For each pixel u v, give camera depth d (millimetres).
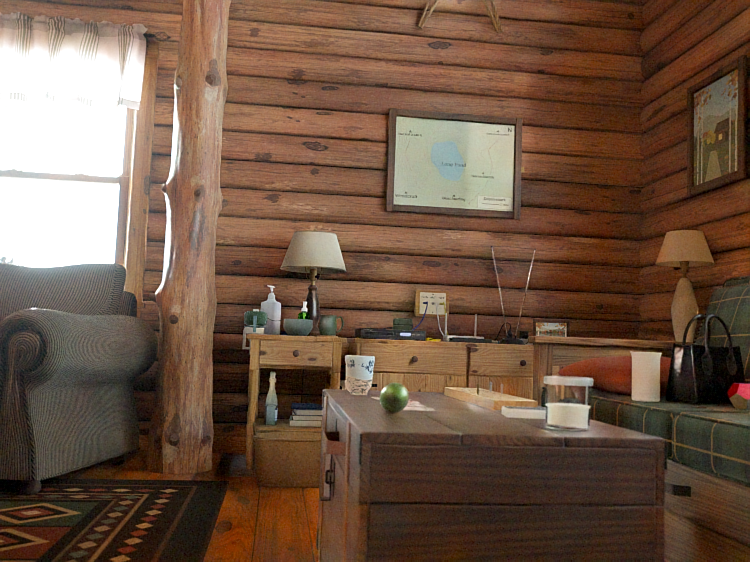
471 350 3484
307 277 3837
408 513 1127
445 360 3464
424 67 3991
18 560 1830
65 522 2207
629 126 4118
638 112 4130
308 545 2088
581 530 1160
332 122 3889
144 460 3369
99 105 3688
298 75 3901
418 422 1289
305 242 3532
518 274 3965
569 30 4115
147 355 3239
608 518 1167
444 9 4044
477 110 4006
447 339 3644
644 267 4038
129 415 3249
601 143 4074
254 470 3223
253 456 3598
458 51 4010
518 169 3978
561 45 4115
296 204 3838
